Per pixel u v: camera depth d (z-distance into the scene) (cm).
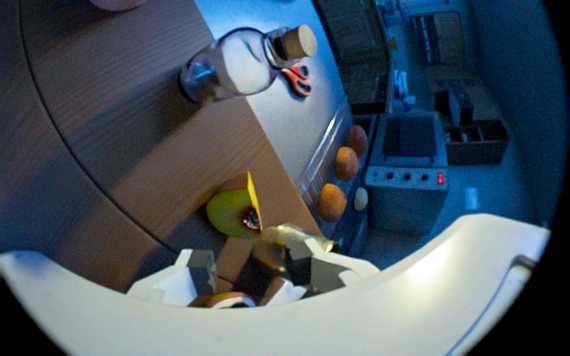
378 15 188.2
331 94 51.8
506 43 61.1
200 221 14.0
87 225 7.4
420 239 86.7
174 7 12.4
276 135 33.7
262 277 19.0
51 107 6.2
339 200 39.9
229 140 16.7
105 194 9.1
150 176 11.4
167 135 12.6
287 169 35.9
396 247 93.7
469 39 147.8
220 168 15.9
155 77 11.8
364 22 207.9
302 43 7.1
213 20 24.2
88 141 8.3
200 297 12.7
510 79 69.9
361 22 210.8
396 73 189.1
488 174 77.5
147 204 11.0
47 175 5.7
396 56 253.0
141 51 10.9
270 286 20.1
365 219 91.1
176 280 5.0
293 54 7.7
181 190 13.1
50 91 6.1
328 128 46.2
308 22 44.5
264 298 19.1
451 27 145.2
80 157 7.8
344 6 209.3
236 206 13.3
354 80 211.3
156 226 11.2
